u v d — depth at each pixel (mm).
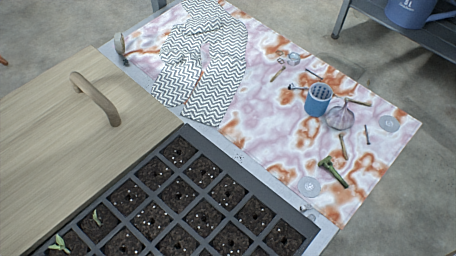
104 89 769
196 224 600
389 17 1909
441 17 1779
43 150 686
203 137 687
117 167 672
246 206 620
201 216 608
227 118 784
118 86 775
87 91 698
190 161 658
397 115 803
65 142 697
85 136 706
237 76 846
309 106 772
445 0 2024
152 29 925
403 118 799
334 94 829
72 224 590
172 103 800
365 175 720
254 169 721
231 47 896
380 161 738
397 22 1885
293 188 700
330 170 712
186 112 787
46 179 654
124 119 730
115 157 683
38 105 742
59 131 710
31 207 626
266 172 718
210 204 620
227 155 667
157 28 928
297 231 597
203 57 879
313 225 601
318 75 859
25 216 617
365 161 737
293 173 718
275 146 750
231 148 745
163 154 669
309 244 584
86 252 570
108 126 720
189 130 694
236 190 635
